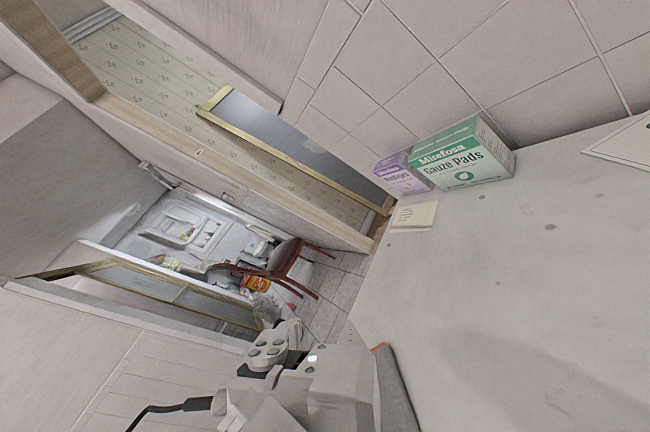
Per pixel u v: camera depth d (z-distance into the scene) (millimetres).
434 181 361
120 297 2106
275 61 370
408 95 318
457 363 210
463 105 297
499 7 195
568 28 187
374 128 411
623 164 193
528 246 221
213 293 2476
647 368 126
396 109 350
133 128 1096
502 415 164
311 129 497
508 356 183
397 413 222
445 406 197
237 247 4301
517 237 235
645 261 151
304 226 1698
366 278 407
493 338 199
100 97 1047
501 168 277
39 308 992
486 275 238
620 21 169
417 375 233
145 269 2228
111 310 1115
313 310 1821
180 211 3893
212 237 4119
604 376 137
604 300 157
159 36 404
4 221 1272
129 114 1093
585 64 204
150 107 1290
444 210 349
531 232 226
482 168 291
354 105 379
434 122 343
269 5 286
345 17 256
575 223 199
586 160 222
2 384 902
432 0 210
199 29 370
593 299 162
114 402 1052
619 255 164
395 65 286
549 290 187
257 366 97
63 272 1434
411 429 203
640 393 123
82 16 1150
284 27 307
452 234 308
